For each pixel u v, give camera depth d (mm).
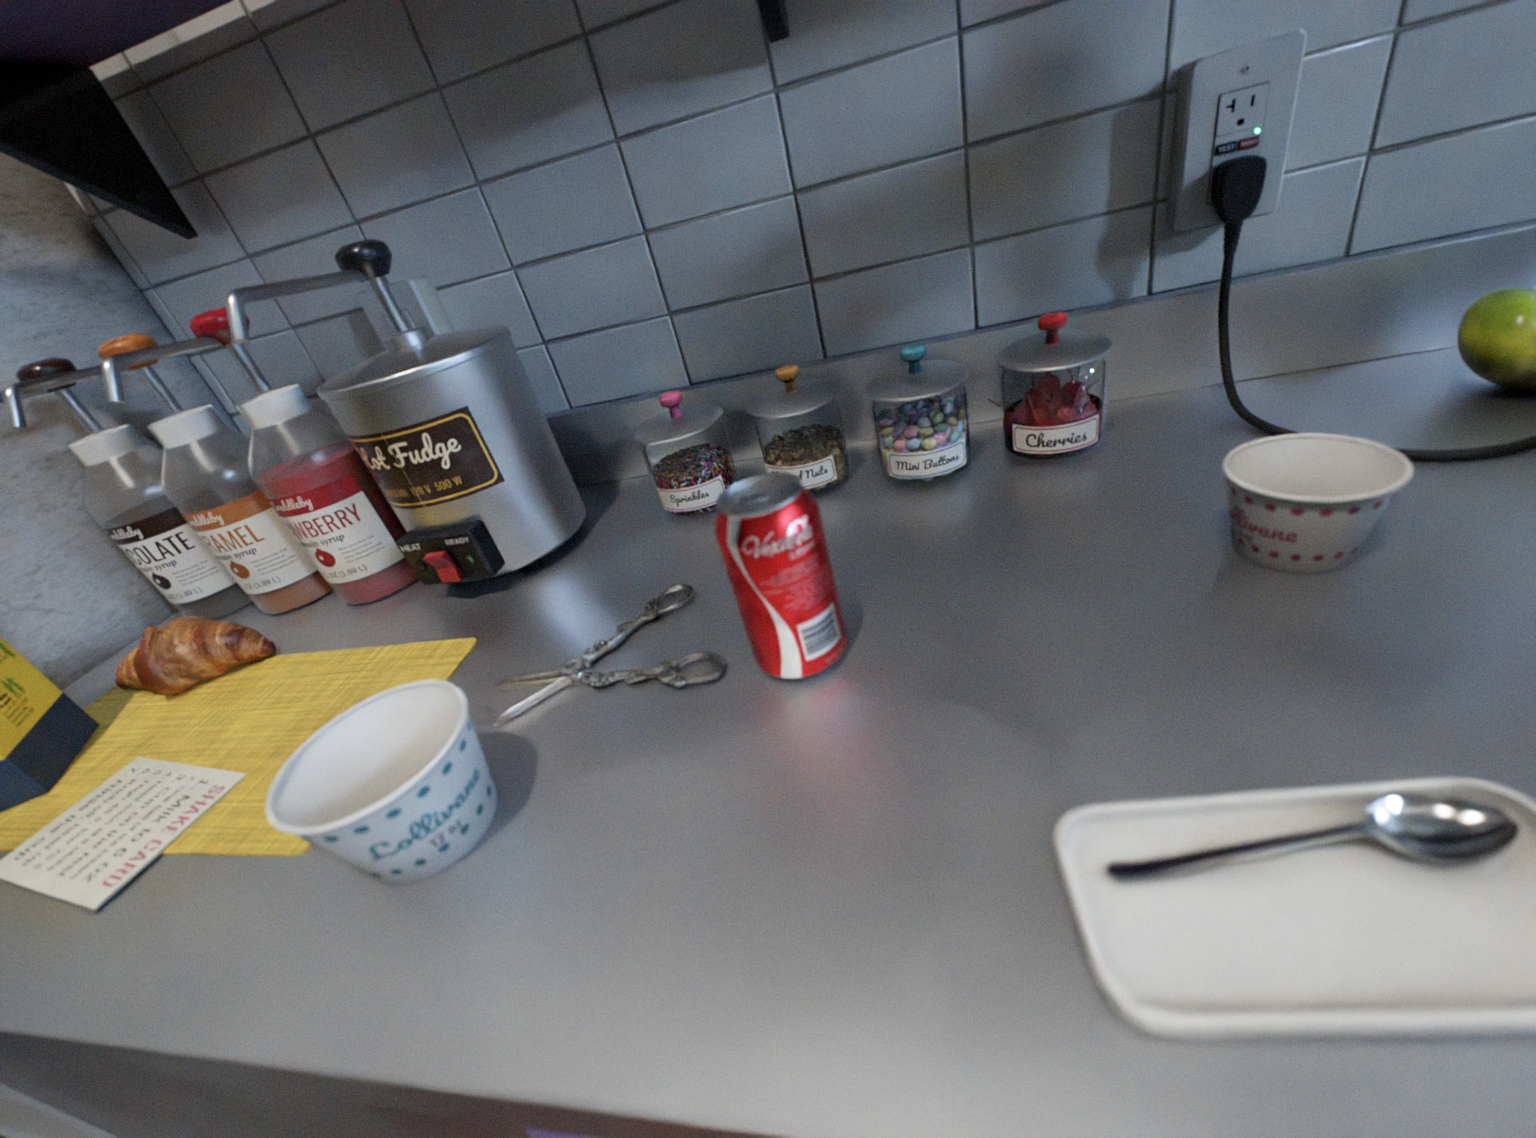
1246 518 383
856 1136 214
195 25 607
